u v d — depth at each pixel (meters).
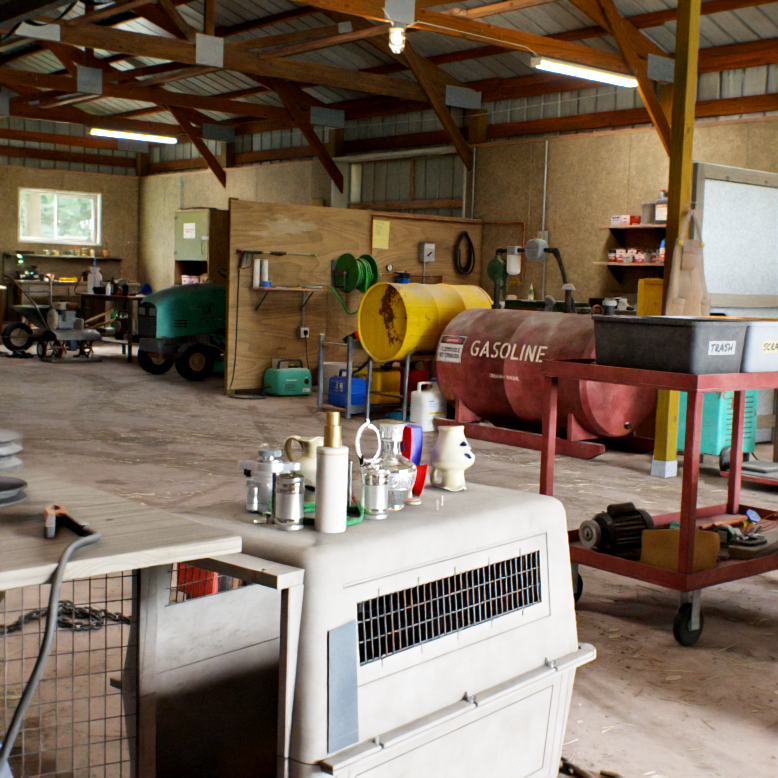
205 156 15.455
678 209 6.398
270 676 2.457
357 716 1.902
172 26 12.335
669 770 2.570
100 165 17.335
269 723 2.454
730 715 2.913
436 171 12.887
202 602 2.290
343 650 1.879
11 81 11.281
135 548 1.170
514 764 2.323
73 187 16.888
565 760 2.553
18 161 16.531
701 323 3.311
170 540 1.210
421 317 8.252
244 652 2.408
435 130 12.780
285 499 2.010
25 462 6.347
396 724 1.980
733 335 3.427
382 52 11.983
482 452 7.267
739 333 3.444
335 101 13.842
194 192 16.328
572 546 3.679
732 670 3.259
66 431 7.604
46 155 16.745
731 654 3.402
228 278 10.095
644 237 10.403
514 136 11.851
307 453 2.219
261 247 10.259
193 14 12.393
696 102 10.117
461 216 12.608
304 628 1.855
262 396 10.145
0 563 1.094
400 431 2.217
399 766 2.015
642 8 9.595
